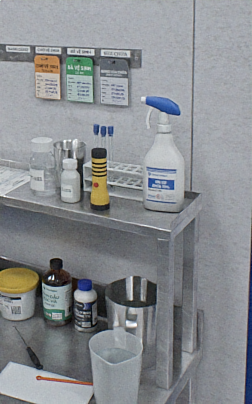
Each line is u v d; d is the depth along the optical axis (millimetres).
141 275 1729
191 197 1540
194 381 1633
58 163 1644
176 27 1523
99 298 1771
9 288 1754
